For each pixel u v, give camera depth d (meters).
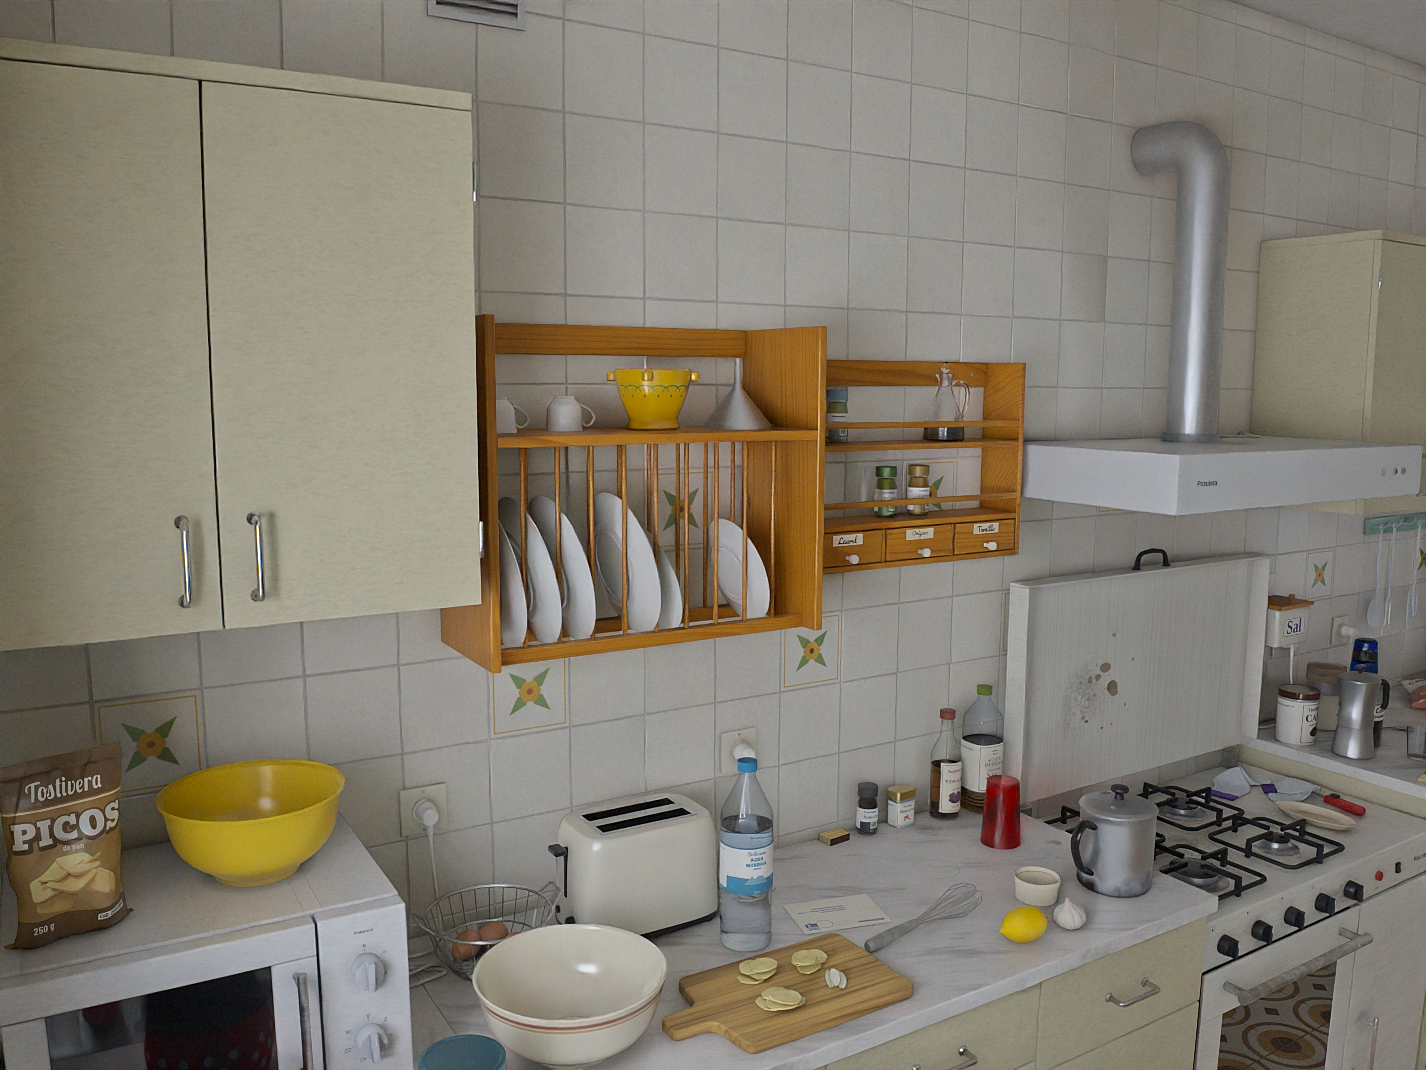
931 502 2.236
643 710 2.078
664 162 1.970
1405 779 2.646
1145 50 2.571
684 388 1.859
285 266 1.369
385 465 1.462
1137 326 2.660
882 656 2.363
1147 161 2.558
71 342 1.258
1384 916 2.440
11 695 1.542
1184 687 2.831
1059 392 2.547
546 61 1.838
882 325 2.262
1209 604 2.845
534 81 1.831
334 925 1.384
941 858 2.219
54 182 1.230
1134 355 2.666
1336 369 2.725
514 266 1.852
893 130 2.220
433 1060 1.305
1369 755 2.794
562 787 2.009
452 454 1.507
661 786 2.117
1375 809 2.649
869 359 2.255
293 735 1.753
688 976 1.736
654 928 1.884
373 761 1.825
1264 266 2.869
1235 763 2.956
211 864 1.410
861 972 1.749
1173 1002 2.031
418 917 1.759
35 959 1.261
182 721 1.665
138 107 1.264
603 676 2.026
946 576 2.431
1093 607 2.612
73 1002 1.236
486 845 1.945
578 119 1.879
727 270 2.062
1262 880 2.236
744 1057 1.554
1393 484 2.489
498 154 1.815
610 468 1.985
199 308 1.324
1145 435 2.720
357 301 1.419
